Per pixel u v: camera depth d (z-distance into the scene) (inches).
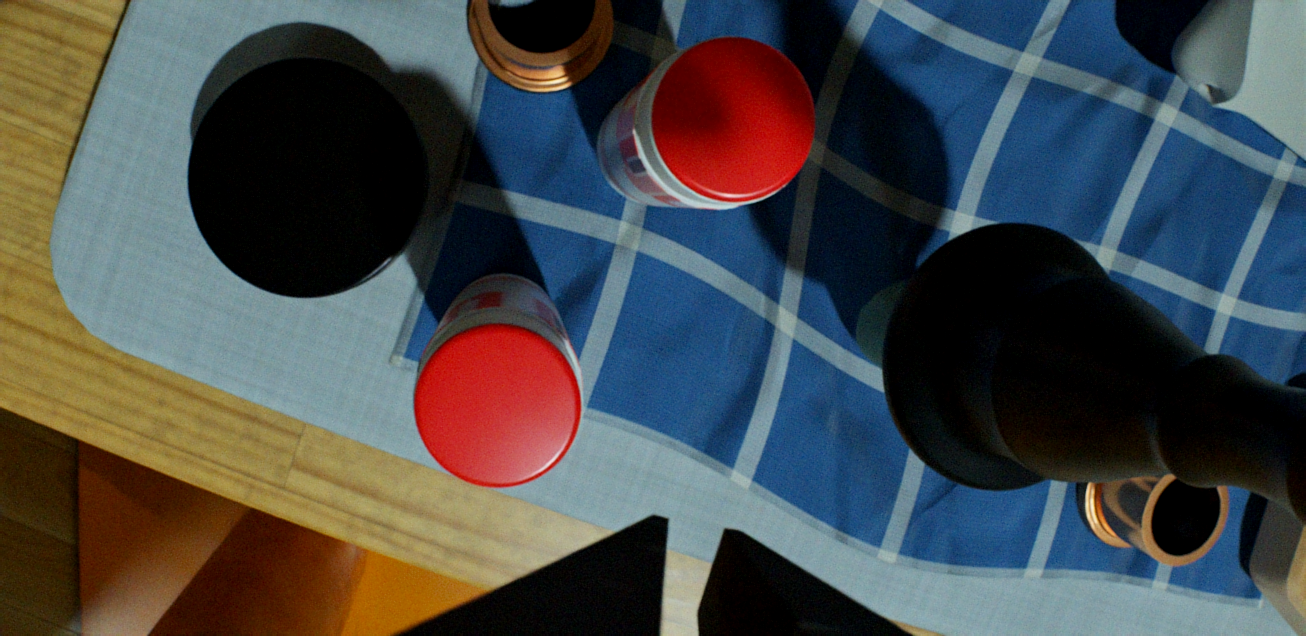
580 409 6.88
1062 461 6.83
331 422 10.87
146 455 11.85
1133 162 11.76
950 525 11.86
